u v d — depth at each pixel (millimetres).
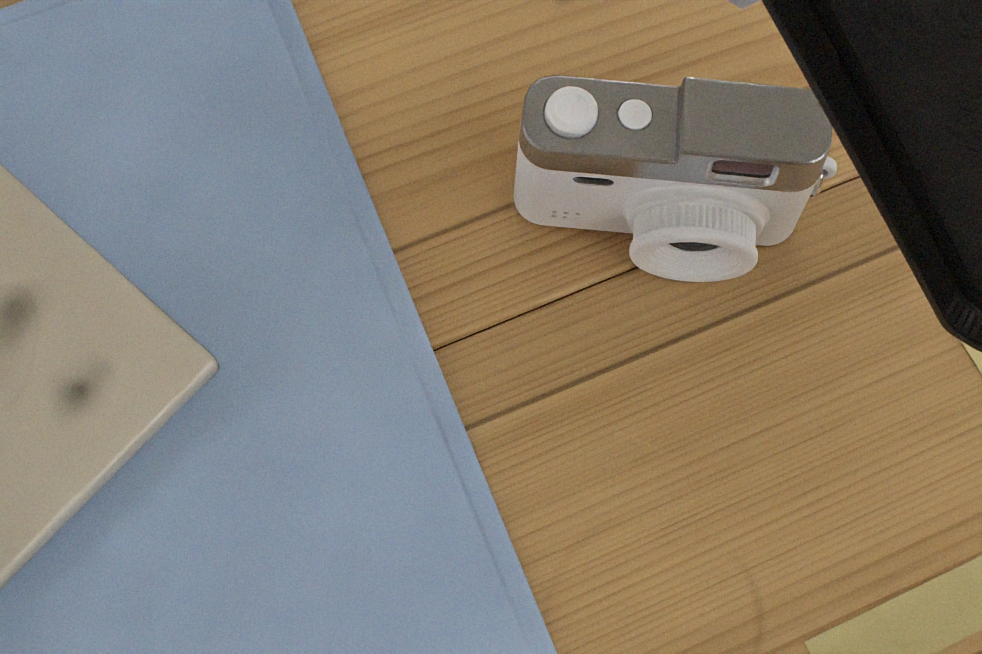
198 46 513
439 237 499
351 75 514
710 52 520
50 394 470
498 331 491
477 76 515
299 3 521
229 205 498
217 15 517
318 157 503
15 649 456
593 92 458
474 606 464
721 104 451
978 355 491
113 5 517
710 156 447
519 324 491
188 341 476
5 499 461
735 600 469
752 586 470
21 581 462
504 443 481
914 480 480
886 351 492
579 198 478
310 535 469
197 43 514
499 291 494
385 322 488
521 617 463
